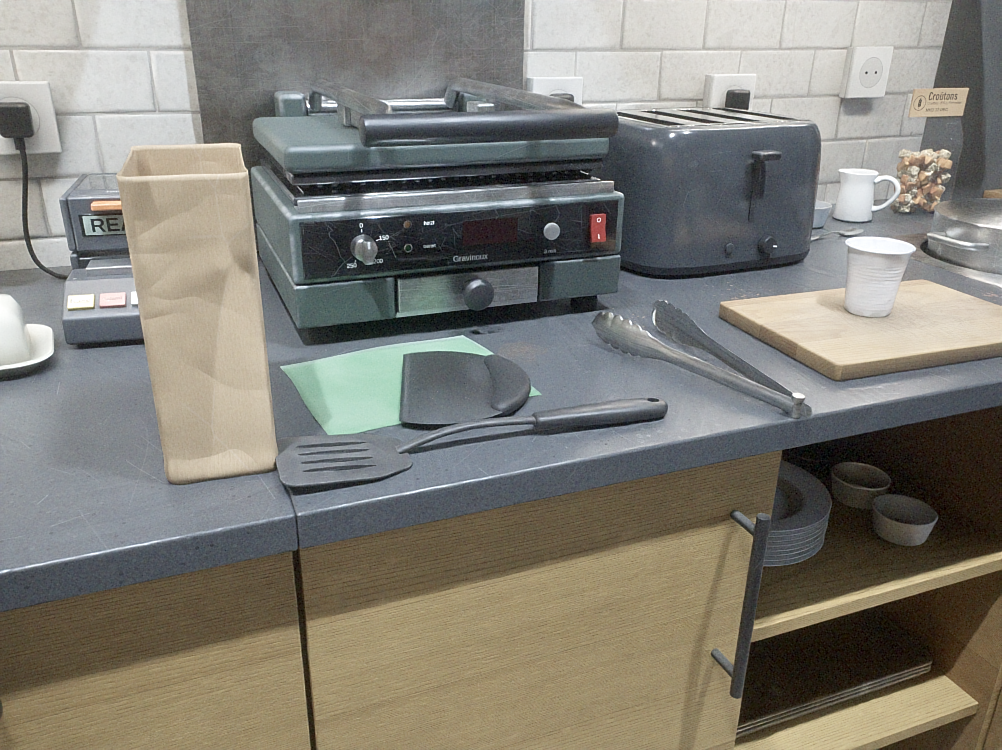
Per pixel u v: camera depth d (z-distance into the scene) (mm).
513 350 863
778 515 1002
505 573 692
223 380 589
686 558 767
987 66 1595
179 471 603
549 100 853
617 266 959
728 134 1057
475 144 874
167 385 577
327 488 607
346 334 899
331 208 819
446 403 724
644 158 1065
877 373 812
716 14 1346
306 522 580
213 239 551
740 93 1358
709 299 1029
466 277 890
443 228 861
